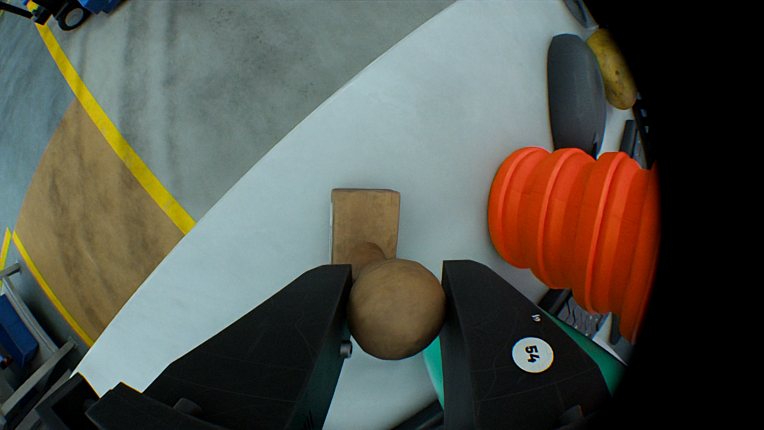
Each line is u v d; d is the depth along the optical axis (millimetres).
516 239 113
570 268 72
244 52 916
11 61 861
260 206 135
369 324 68
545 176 87
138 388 165
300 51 913
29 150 987
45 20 640
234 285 144
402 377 156
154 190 1022
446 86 121
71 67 906
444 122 125
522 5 102
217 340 66
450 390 52
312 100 950
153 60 918
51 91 927
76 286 1127
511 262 126
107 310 1144
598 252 51
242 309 147
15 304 983
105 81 930
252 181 133
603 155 55
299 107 956
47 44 864
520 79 116
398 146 128
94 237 1069
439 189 132
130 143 987
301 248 139
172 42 903
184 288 145
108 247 1075
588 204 58
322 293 81
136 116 965
